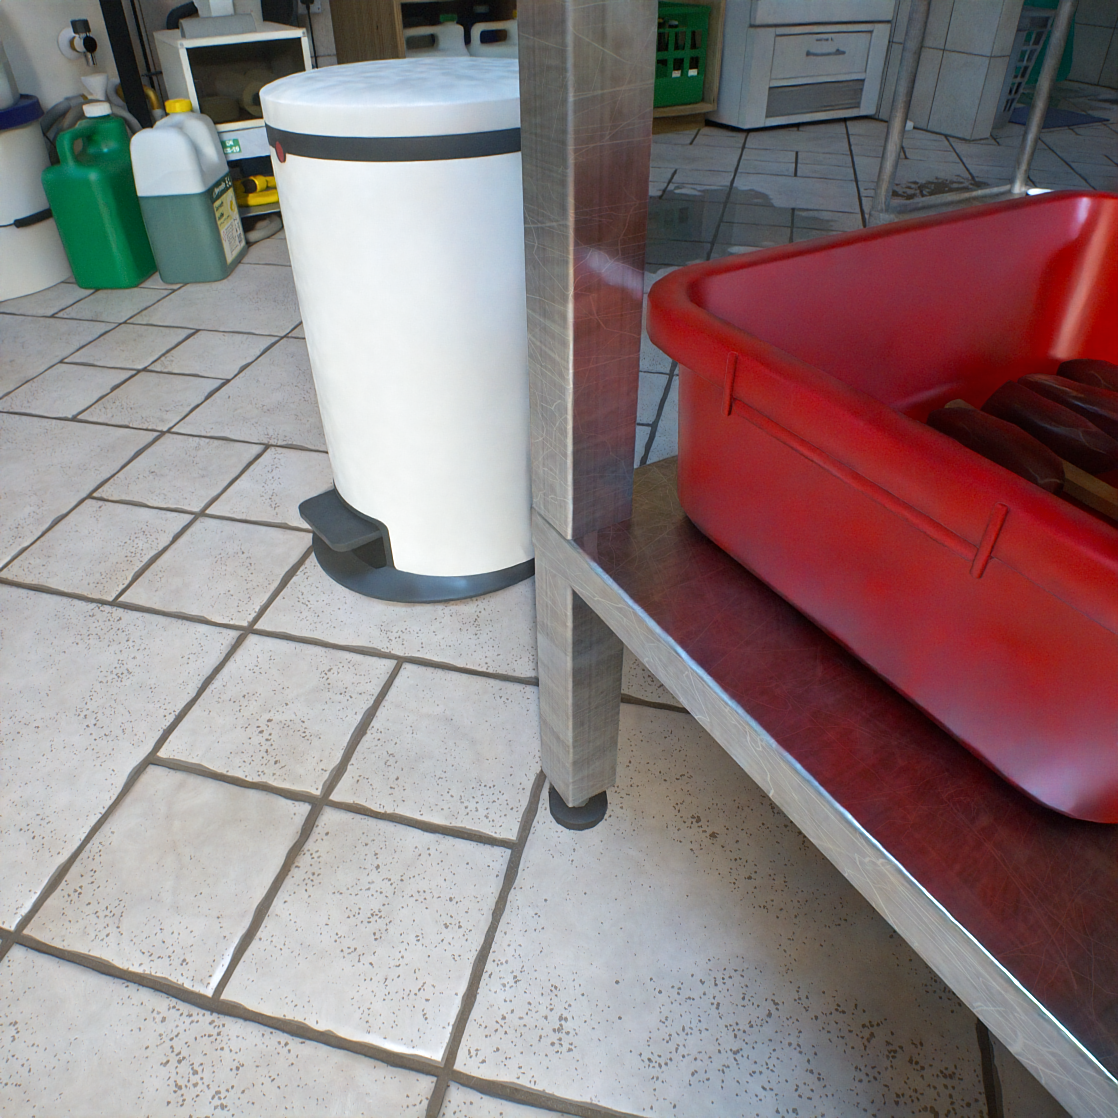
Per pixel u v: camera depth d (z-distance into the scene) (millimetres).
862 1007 488
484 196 588
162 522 896
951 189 2002
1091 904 259
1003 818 286
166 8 2059
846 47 2507
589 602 418
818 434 288
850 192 1965
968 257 474
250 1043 474
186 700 691
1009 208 476
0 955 515
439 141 557
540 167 324
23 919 535
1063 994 237
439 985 503
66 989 497
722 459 370
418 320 634
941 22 2413
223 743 654
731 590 386
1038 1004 235
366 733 662
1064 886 264
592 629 467
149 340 1292
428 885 557
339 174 576
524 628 759
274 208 1715
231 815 600
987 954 248
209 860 571
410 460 714
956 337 507
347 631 757
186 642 746
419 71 611
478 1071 464
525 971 510
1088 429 446
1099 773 257
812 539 336
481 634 753
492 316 645
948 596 282
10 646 742
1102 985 238
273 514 905
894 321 467
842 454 282
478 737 658
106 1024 481
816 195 1939
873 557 308
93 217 1391
